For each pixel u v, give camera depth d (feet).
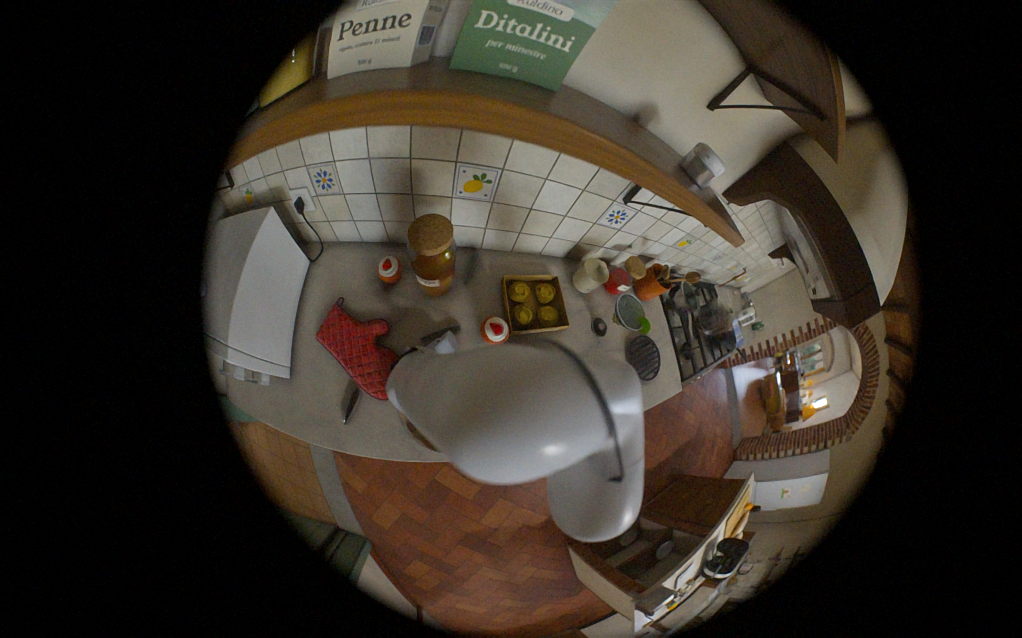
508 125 0.378
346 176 0.795
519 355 0.296
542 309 2.015
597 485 0.310
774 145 0.959
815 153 0.601
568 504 0.303
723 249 2.907
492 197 1.475
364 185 0.946
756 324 5.251
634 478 0.329
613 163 0.527
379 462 2.091
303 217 0.734
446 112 0.301
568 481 0.333
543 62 0.416
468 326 1.691
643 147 0.611
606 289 2.580
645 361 2.430
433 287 1.450
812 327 4.536
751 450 5.733
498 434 0.203
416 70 0.275
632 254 2.689
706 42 0.376
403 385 0.404
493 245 2.046
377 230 1.386
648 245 2.519
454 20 0.277
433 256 1.496
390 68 0.239
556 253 2.401
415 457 0.995
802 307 5.137
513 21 0.242
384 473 2.014
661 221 2.074
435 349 0.987
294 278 0.760
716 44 0.359
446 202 1.396
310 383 0.713
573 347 2.073
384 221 1.337
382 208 1.207
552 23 0.270
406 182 1.101
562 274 2.406
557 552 2.379
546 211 1.756
